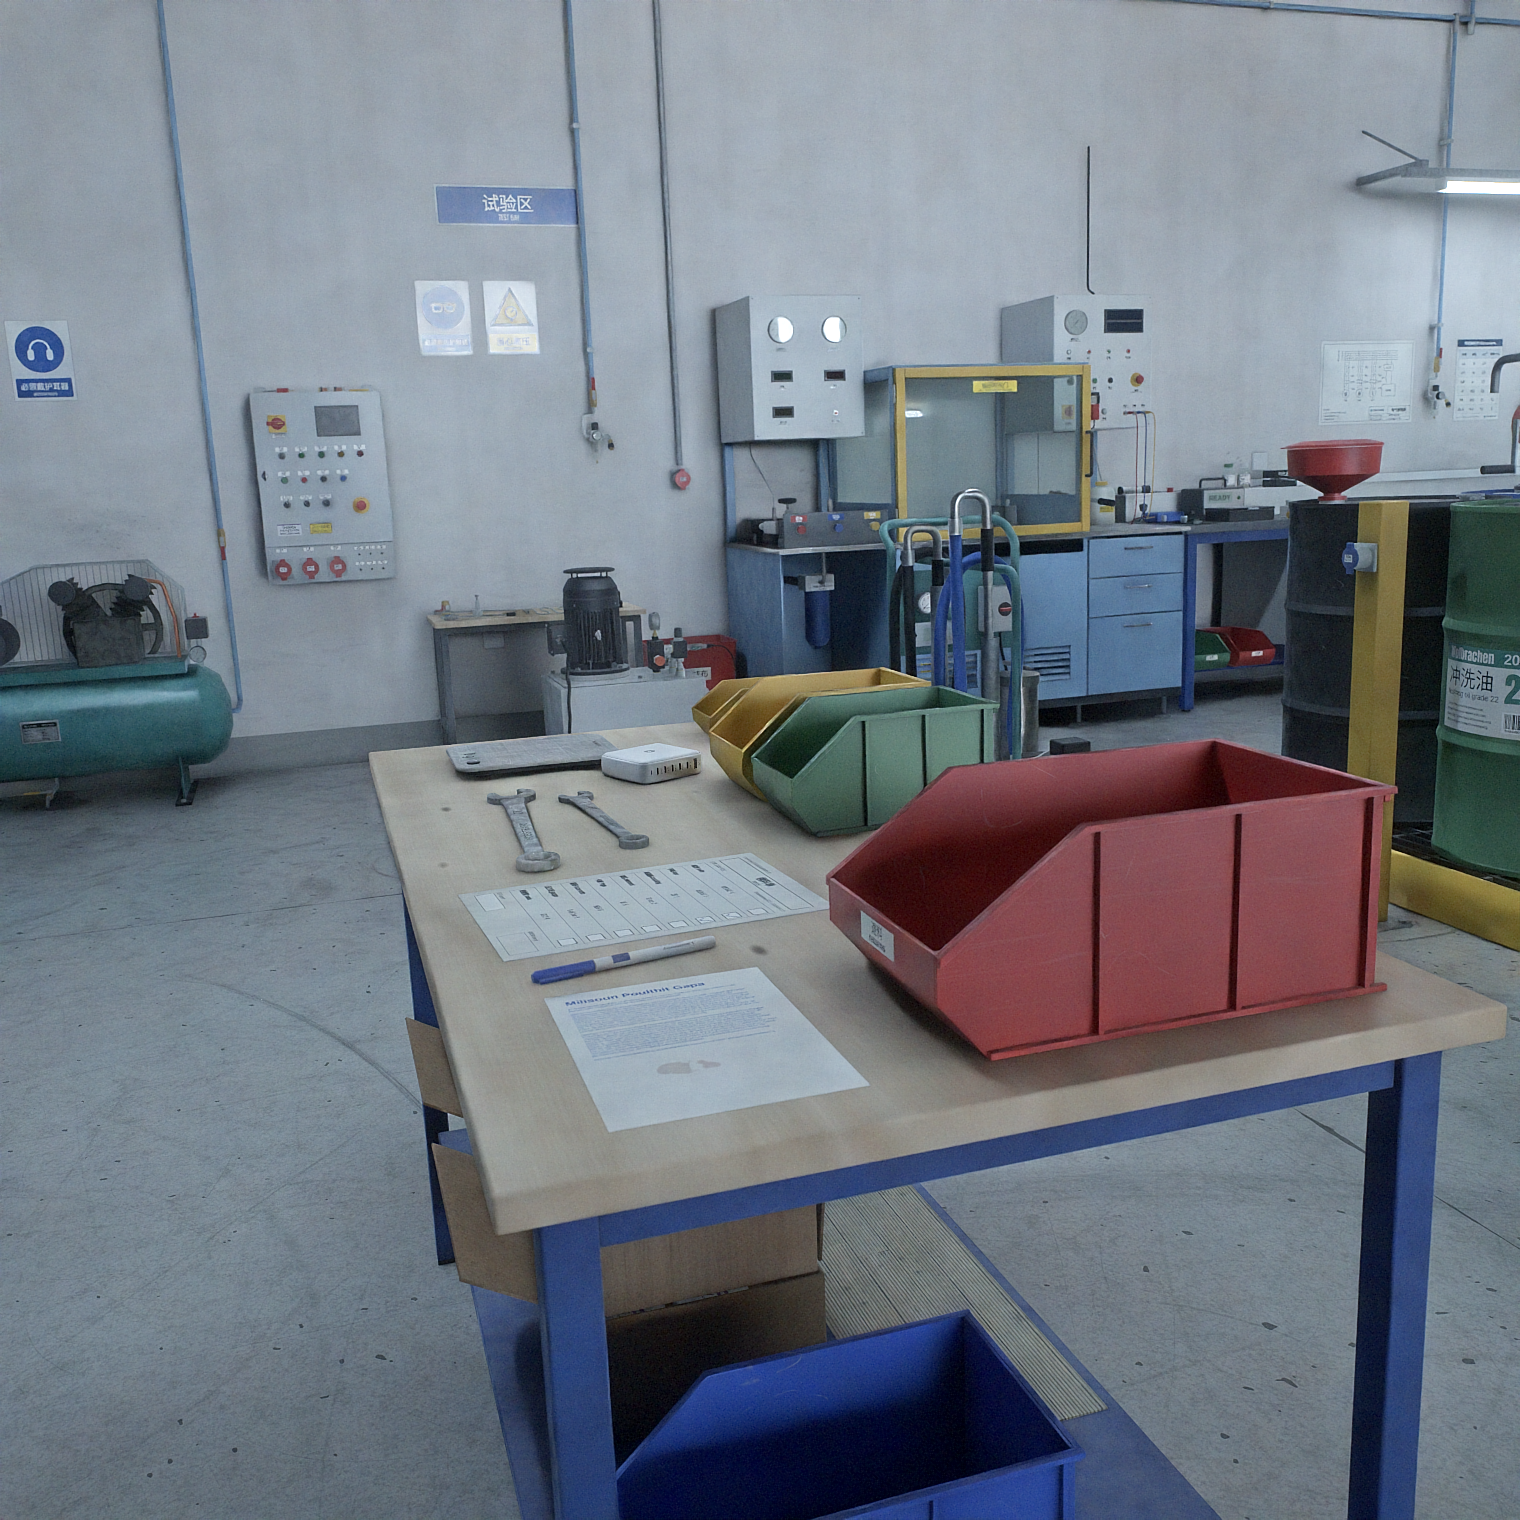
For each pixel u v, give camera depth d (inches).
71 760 211.74
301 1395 74.77
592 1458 33.88
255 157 222.23
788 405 234.88
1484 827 136.94
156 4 214.40
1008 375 232.21
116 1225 92.89
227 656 234.13
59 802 221.74
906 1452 51.57
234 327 225.63
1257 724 246.48
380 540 230.00
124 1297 84.53
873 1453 51.13
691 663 244.36
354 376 232.44
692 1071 36.69
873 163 252.76
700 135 242.61
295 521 225.48
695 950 45.88
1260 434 287.33
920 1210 73.76
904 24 250.01
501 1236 59.02
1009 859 44.82
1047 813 44.95
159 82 216.36
